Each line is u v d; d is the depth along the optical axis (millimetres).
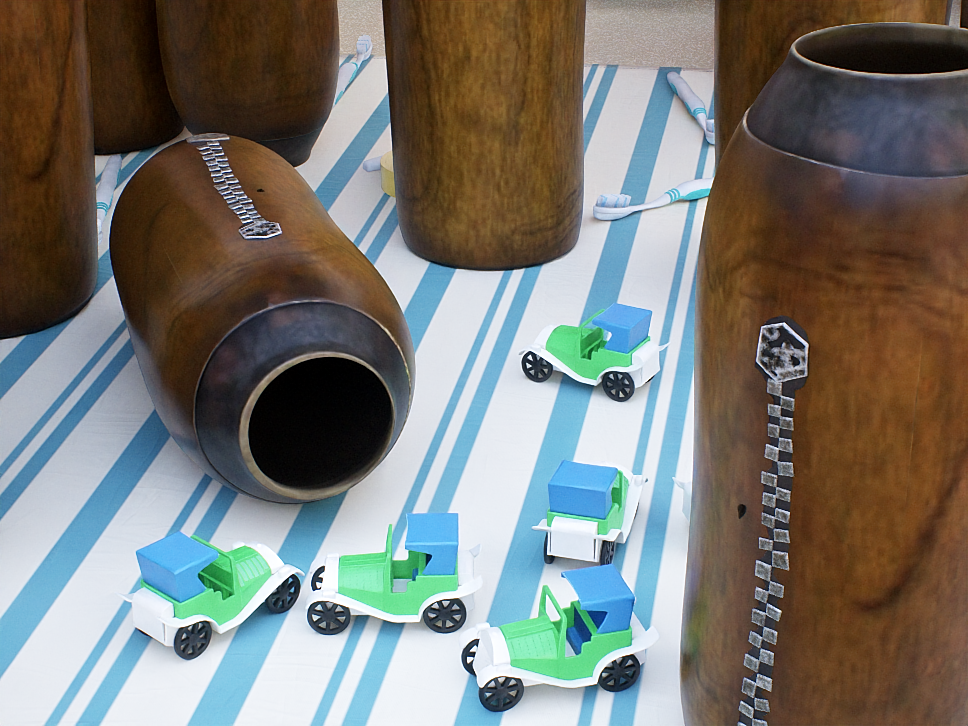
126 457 1020
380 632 864
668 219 1339
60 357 1137
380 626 869
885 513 672
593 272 1251
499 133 1211
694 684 759
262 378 878
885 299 639
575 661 808
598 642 807
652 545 932
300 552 929
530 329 1169
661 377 1105
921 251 634
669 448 1025
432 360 1129
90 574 912
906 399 652
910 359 646
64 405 1078
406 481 994
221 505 972
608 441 1033
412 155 1240
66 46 1112
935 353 645
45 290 1155
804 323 652
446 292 1222
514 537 941
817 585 692
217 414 893
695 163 1447
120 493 984
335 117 1557
